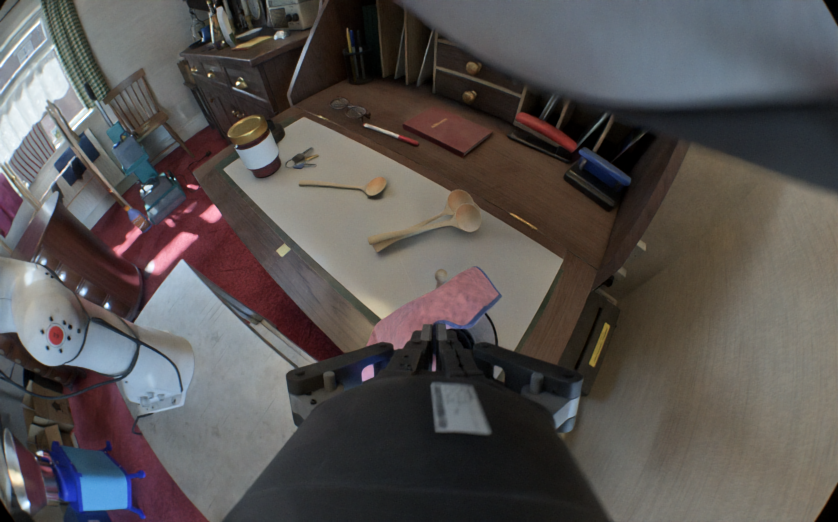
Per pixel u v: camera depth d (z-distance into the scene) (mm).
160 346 354
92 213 1343
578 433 600
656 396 408
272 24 779
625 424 446
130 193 1579
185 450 325
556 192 436
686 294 496
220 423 367
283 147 508
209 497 283
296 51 692
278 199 425
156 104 1475
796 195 160
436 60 549
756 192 305
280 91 746
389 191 430
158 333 380
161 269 1179
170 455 311
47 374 482
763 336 191
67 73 540
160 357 343
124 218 1419
